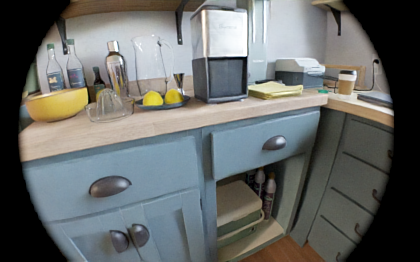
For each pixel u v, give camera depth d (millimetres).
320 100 555
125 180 383
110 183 358
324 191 717
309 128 589
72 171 332
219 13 382
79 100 421
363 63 865
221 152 469
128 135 350
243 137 481
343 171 600
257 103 462
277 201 927
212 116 413
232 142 472
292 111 553
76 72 535
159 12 654
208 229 594
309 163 770
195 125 403
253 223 825
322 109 660
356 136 534
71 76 532
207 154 478
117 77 581
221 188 930
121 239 421
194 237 550
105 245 435
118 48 570
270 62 945
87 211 374
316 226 756
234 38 418
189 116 390
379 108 450
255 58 739
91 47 603
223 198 860
